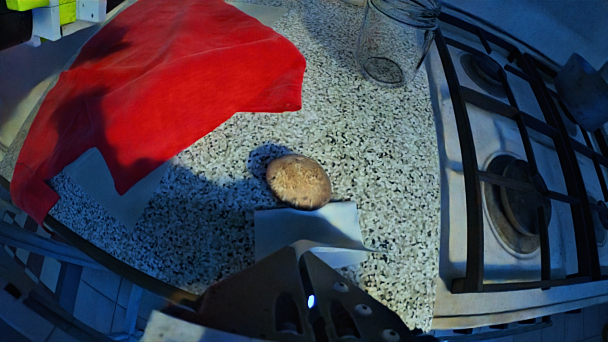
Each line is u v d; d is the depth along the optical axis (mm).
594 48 256
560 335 711
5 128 184
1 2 53
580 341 654
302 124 221
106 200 175
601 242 200
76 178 181
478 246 173
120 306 818
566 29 269
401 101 242
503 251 209
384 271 165
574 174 229
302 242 111
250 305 63
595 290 165
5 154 188
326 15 318
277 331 55
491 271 199
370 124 225
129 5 365
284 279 83
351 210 179
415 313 149
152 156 187
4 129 182
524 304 176
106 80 242
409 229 180
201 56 215
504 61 392
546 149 284
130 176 176
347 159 207
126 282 881
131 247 160
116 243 160
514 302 179
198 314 51
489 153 270
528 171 231
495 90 330
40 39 98
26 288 132
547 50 337
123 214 172
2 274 115
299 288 80
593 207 192
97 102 205
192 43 258
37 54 211
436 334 838
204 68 215
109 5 128
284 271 89
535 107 332
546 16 276
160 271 155
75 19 95
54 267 828
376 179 199
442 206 234
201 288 153
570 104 274
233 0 339
